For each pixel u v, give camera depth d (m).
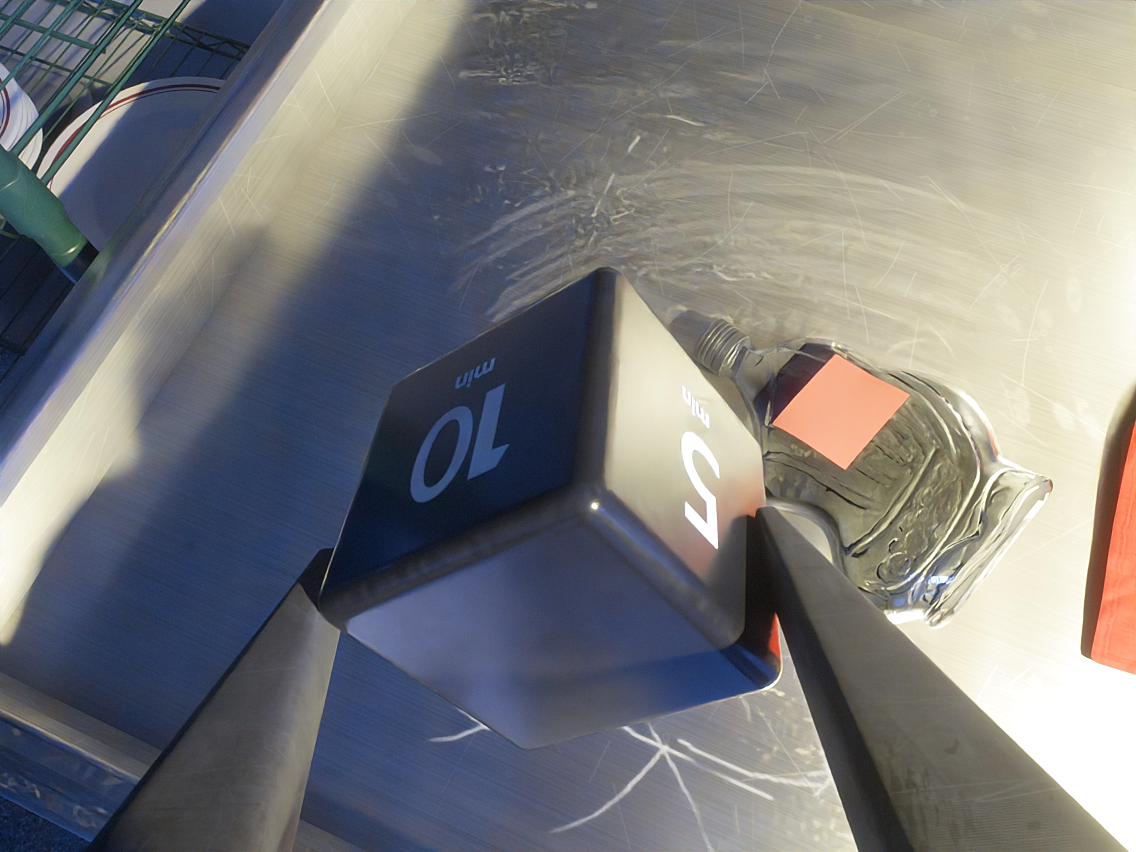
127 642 0.484
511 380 0.164
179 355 0.548
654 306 0.557
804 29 0.644
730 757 0.453
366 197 0.595
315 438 0.528
